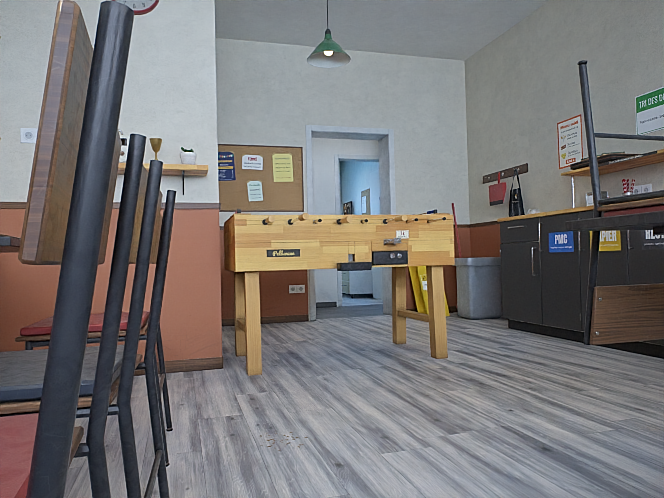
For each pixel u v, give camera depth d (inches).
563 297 153.50
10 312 114.47
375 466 64.94
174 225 124.64
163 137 124.54
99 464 26.38
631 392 95.87
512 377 110.01
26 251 12.59
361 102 229.36
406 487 58.79
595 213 58.51
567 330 155.51
